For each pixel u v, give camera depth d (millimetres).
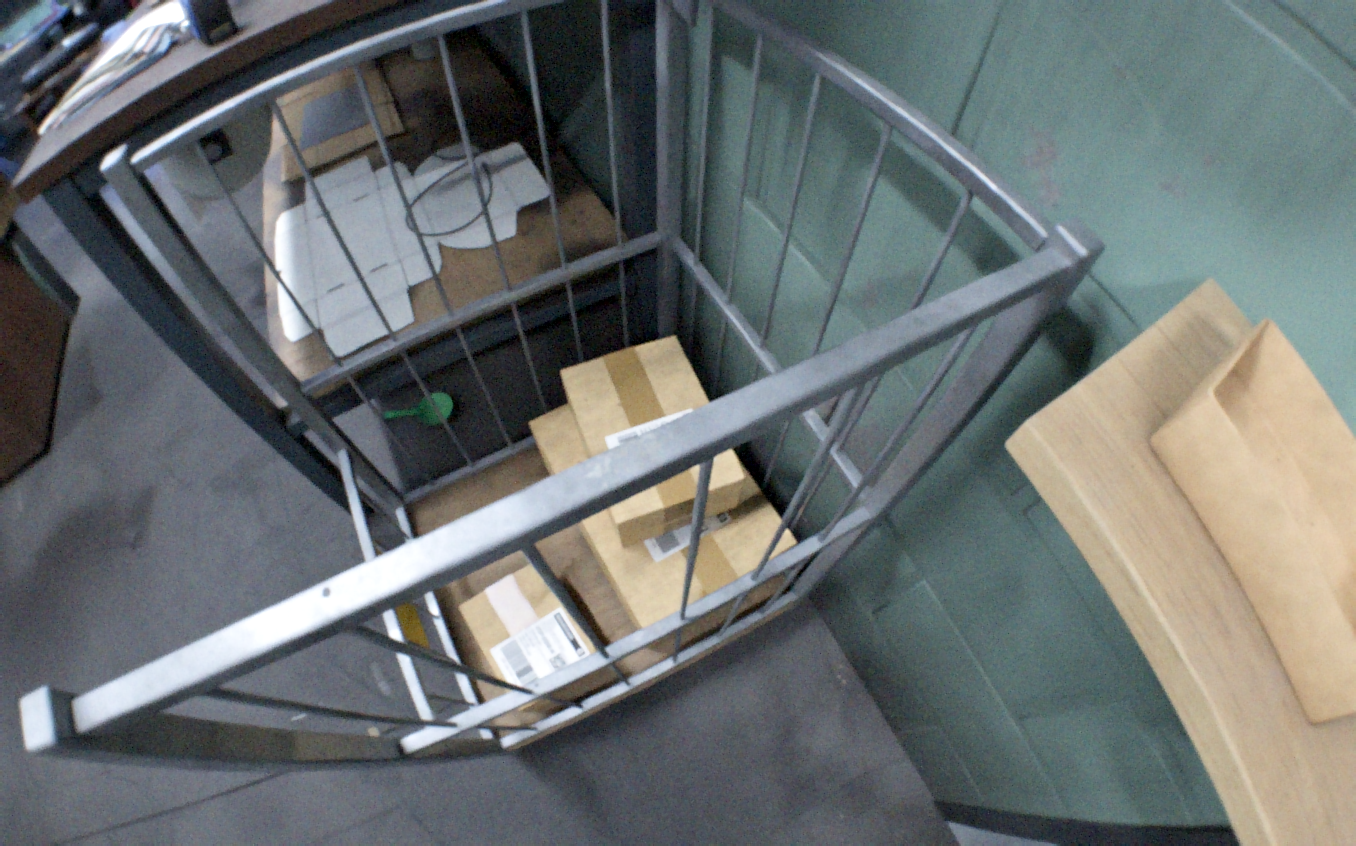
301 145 1101
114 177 313
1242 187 178
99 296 1400
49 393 1150
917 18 309
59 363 1249
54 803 664
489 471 1010
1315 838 87
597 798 836
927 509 567
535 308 879
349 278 889
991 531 482
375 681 912
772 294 584
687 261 733
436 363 849
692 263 730
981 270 377
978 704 600
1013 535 455
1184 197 212
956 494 512
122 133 337
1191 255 223
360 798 806
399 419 1173
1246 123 160
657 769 863
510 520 185
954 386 380
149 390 1208
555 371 1235
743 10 390
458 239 928
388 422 1169
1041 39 241
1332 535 142
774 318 697
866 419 608
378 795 812
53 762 713
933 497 549
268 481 1094
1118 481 158
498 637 786
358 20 409
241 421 1165
